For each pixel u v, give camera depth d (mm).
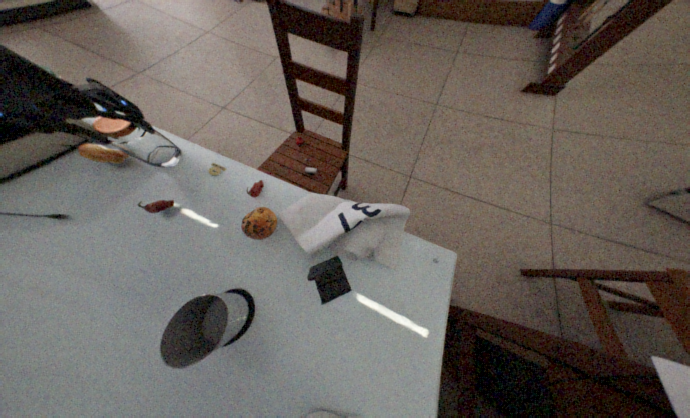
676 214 1221
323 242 330
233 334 287
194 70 1894
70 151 491
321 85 691
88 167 472
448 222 1214
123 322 336
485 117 1640
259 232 337
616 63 1861
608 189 1322
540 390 568
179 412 290
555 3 2015
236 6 2437
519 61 1958
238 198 440
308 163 865
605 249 1153
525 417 582
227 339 276
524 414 586
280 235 401
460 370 761
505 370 659
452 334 928
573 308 1020
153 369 310
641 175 1365
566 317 1002
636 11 1353
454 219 1224
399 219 408
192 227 408
